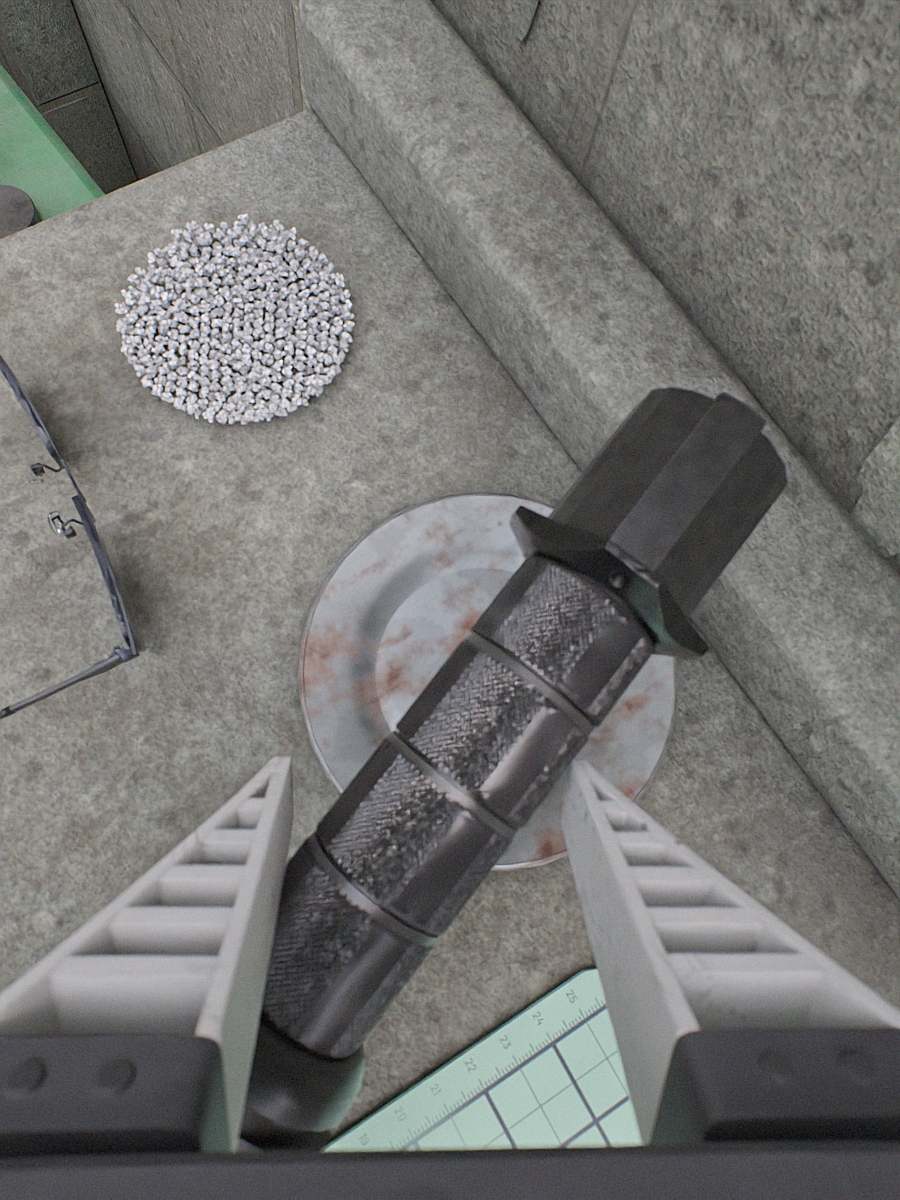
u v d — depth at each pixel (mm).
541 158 283
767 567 245
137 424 294
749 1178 81
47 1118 90
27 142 763
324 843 157
